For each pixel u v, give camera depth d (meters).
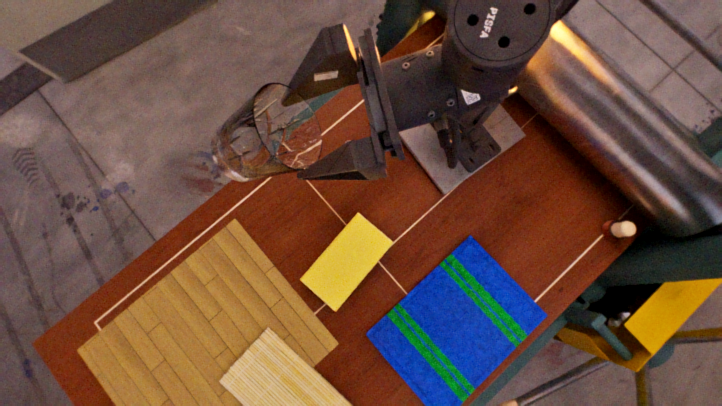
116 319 0.607
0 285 1.457
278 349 0.587
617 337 0.650
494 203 0.642
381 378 0.592
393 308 0.607
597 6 1.674
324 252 0.586
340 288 0.576
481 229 0.634
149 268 0.622
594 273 0.621
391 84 0.281
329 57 0.293
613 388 1.390
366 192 0.645
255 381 0.581
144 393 0.587
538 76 0.573
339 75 0.327
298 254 0.626
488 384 0.590
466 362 0.592
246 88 1.604
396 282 0.618
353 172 0.343
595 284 0.676
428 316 0.605
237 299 0.612
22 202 1.515
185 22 1.660
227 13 1.668
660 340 0.565
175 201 1.516
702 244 0.523
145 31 1.594
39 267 1.469
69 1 1.314
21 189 1.525
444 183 0.633
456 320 0.604
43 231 1.494
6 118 1.580
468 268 0.618
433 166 0.638
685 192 0.524
